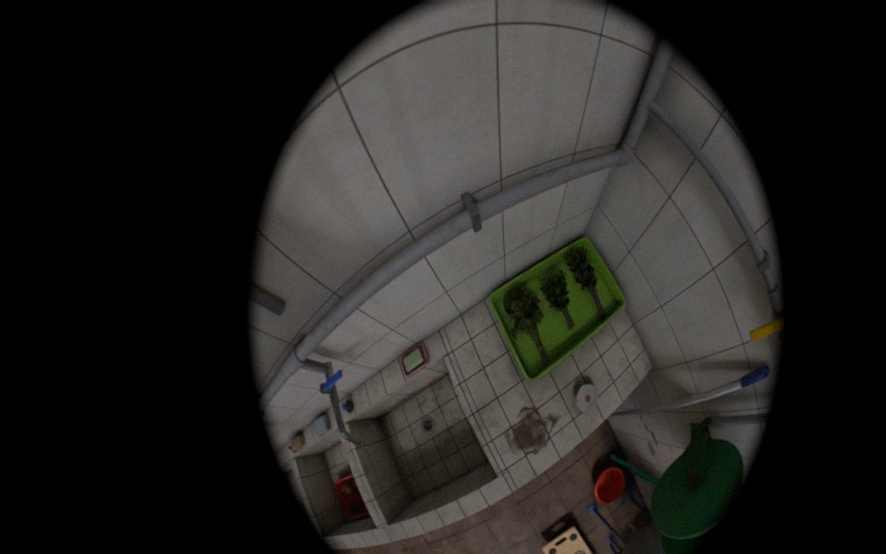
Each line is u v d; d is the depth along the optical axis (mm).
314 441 532
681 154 295
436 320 655
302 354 252
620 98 295
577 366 693
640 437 981
